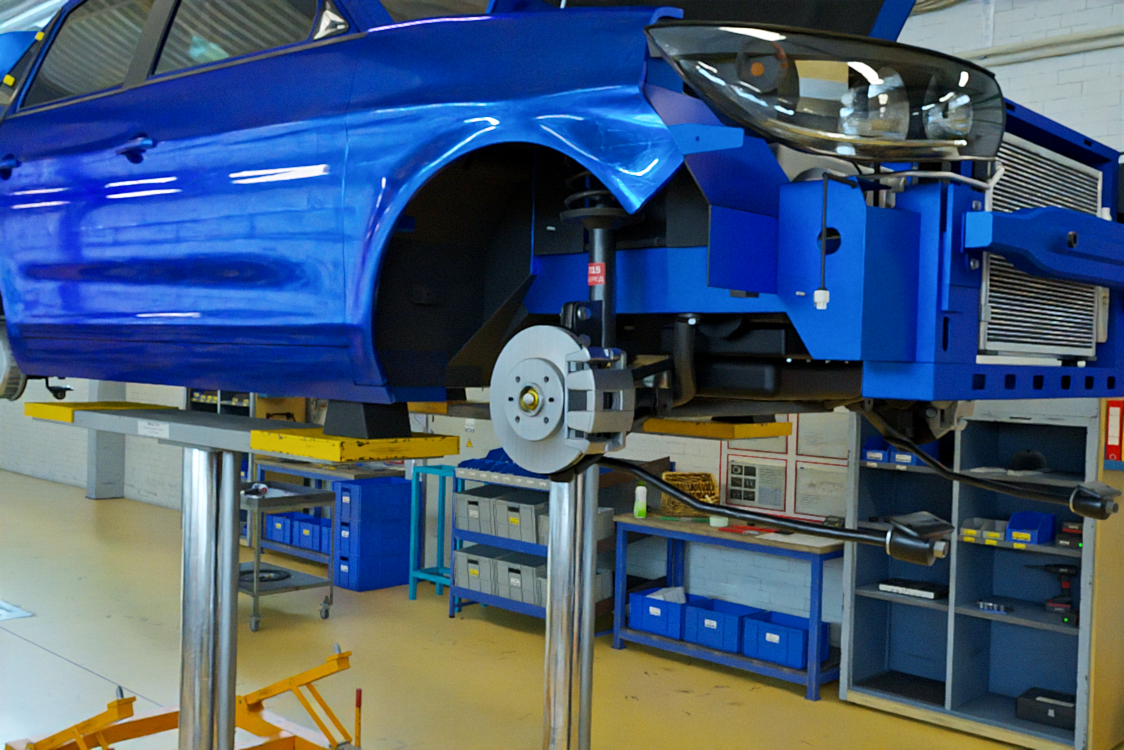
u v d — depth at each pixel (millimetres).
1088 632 5205
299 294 2305
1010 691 5990
